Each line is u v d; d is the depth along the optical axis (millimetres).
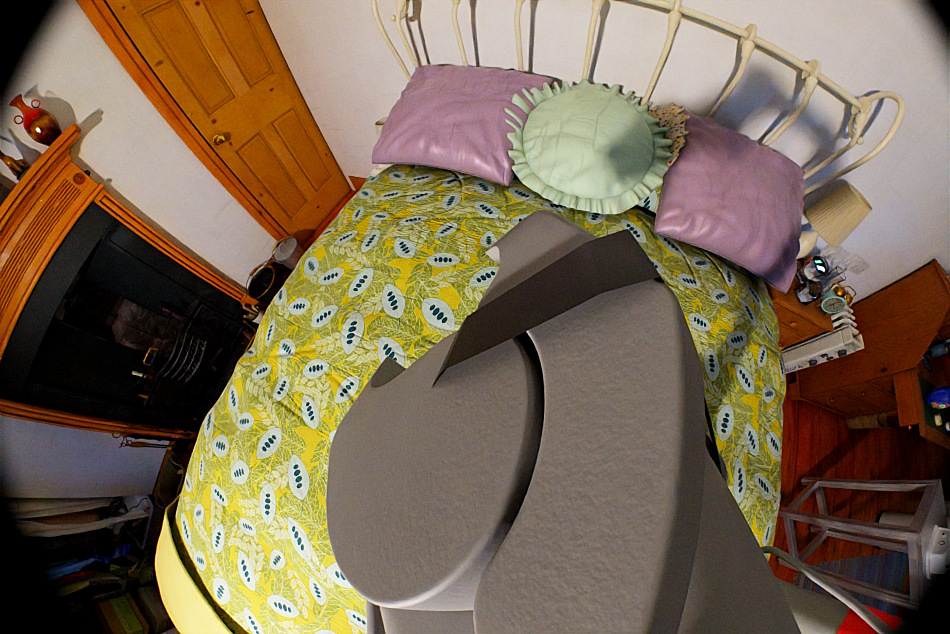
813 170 411
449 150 630
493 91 602
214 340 1091
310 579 266
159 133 500
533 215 66
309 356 473
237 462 353
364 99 1044
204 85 581
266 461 361
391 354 462
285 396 440
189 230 805
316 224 1649
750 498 293
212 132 729
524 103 596
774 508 280
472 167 640
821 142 397
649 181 557
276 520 308
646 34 474
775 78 366
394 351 465
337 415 414
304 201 1476
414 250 568
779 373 421
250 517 308
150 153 499
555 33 580
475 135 610
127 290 608
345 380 445
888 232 374
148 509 558
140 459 600
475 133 608
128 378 614
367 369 453
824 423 858
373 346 471
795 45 261
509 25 599
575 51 611
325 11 622
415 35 700
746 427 368
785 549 585
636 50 529
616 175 548
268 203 1215
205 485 323
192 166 709
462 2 557
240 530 293
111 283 524
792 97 371
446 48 730
